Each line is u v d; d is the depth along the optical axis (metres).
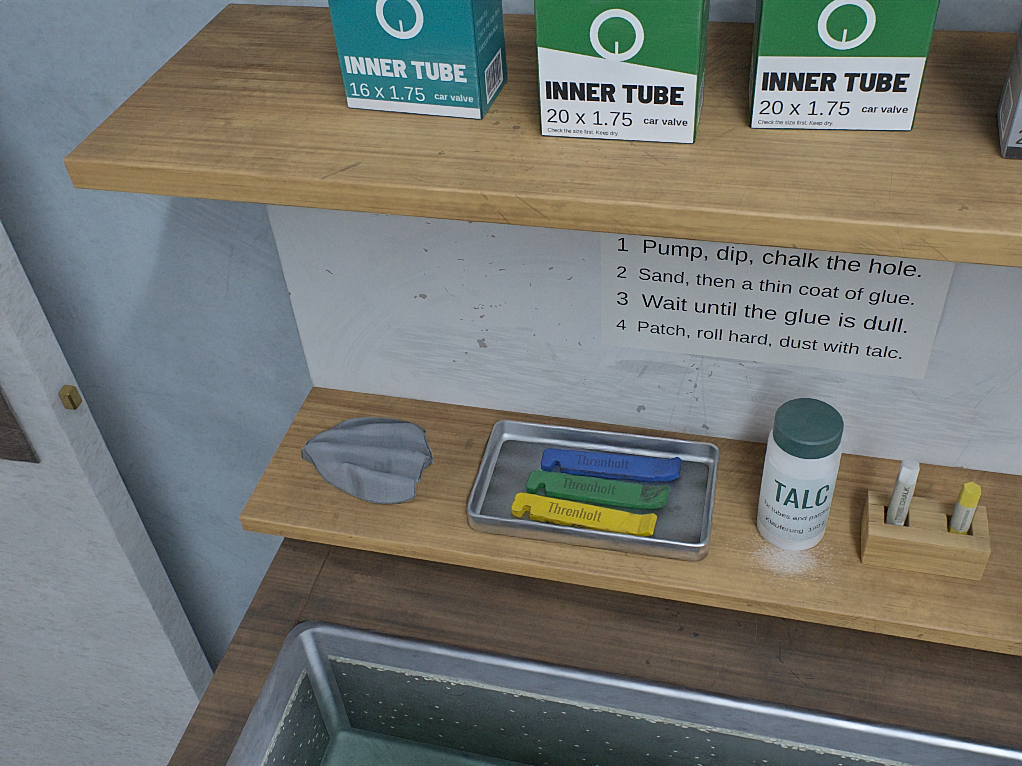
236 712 0.819
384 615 0.878
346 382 0.959
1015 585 0.758
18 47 0.823
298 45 0.687
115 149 0.598
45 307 1.028
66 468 0.972
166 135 0.606
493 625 0.863
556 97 0.558
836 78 0.539
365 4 0.567
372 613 0.880
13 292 0.850
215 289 0.952
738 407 0.862
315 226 0.842
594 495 0.834
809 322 0.784
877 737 0.762
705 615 0.857
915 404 0.815
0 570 1.131
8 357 0.879
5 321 0.849
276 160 0.576
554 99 0.559
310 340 0.933
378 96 0.603
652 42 0.525
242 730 0.798
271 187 0.570
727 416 0.872
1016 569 0.768
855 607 0.753
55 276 0.994
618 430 0.902
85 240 0.951
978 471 0.840
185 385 1.056
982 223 0.488
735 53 0.635
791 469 0.736
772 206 0.510
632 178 0.538
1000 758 0.742
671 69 0.532
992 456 0.831
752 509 0.827
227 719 0.815
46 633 1.208
